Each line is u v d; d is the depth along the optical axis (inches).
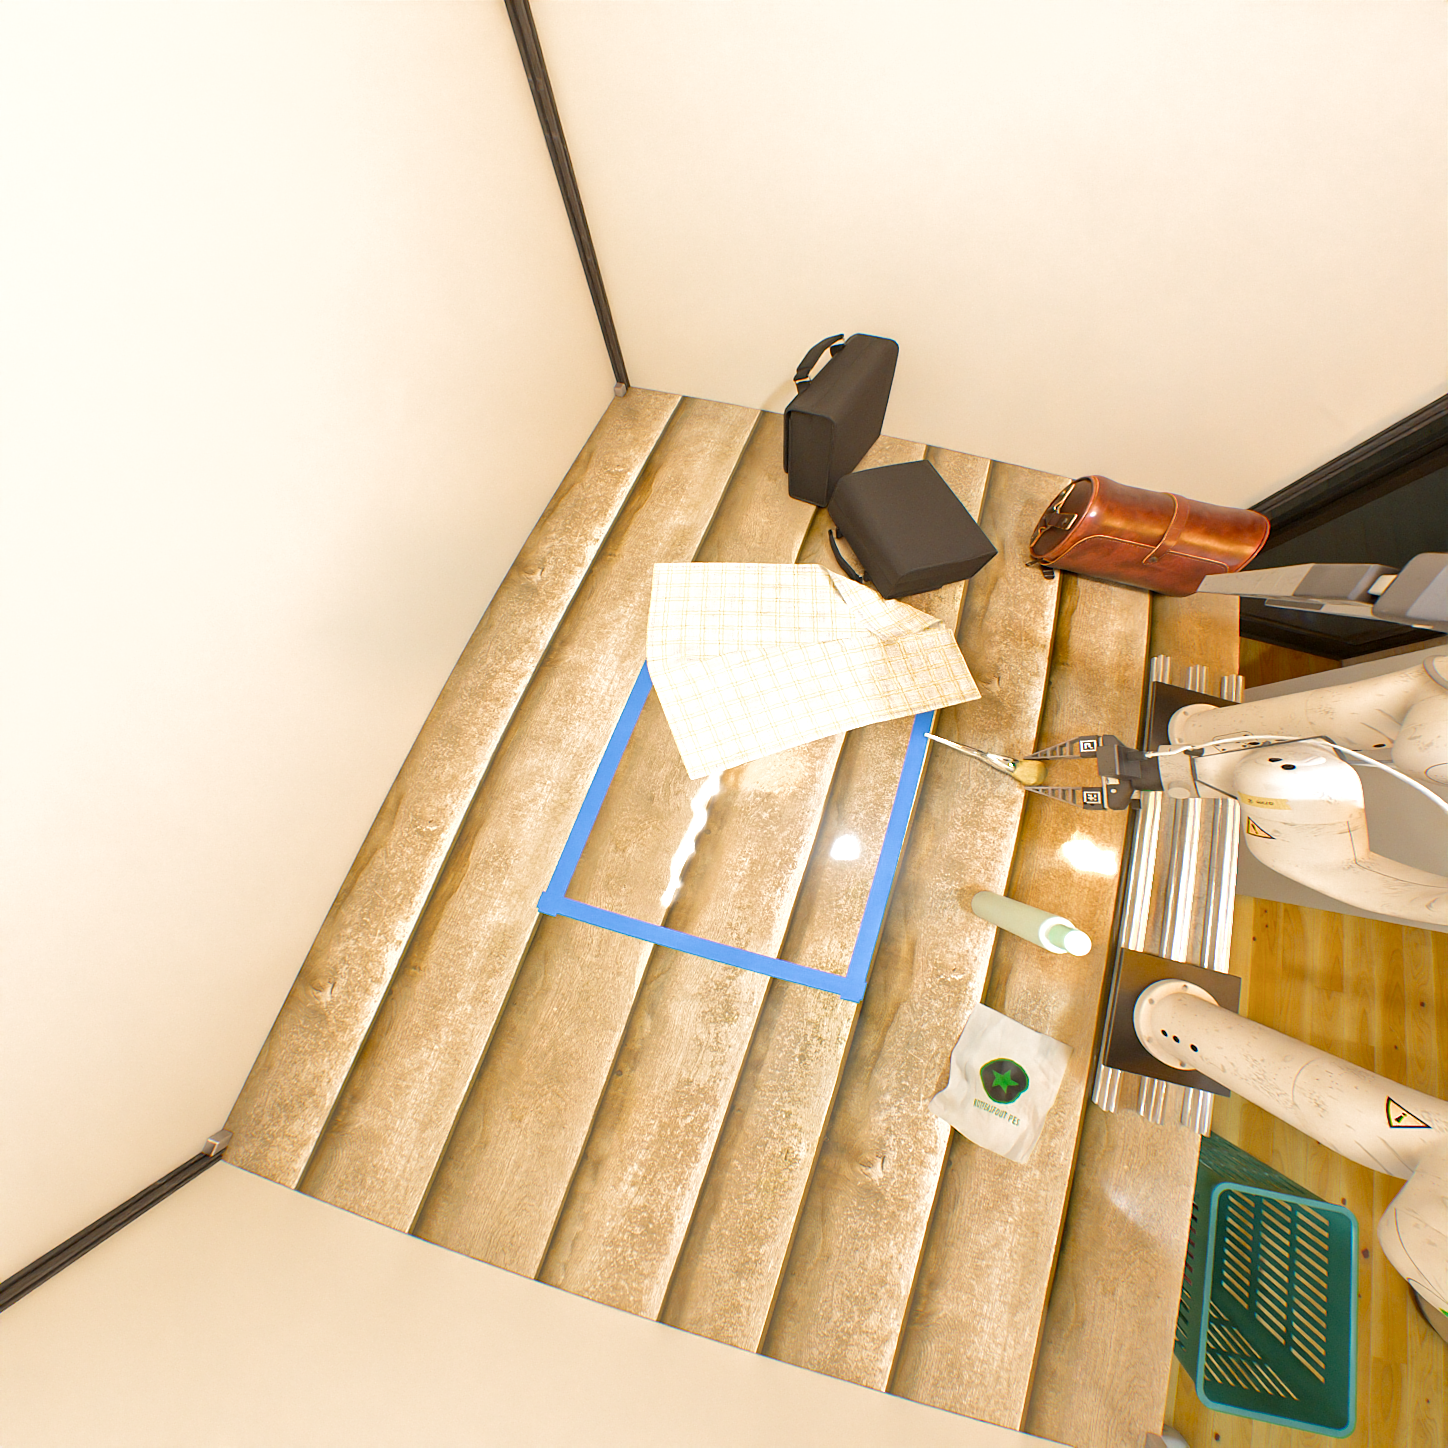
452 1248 18.50
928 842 23.29
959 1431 16.34
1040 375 23.64
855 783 24.11
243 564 14.07
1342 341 18.27
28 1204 13.28
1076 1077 20.33
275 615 15.57
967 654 26.07
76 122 8.21
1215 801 23.73
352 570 17.82
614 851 23.18
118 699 12.17
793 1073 20.47
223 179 10.40
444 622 23.88
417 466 18.91
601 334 27.38
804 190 18.53
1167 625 26.65
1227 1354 32.81
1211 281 17.73
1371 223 14.80
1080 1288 18.07
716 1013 21.17
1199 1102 19.34
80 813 12.10
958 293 20.92
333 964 21.63
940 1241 18.61
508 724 24.95
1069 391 24.02
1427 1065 44.01
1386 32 11.27
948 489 25.08
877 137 16.33
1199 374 21.26
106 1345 12.84
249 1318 14.46
